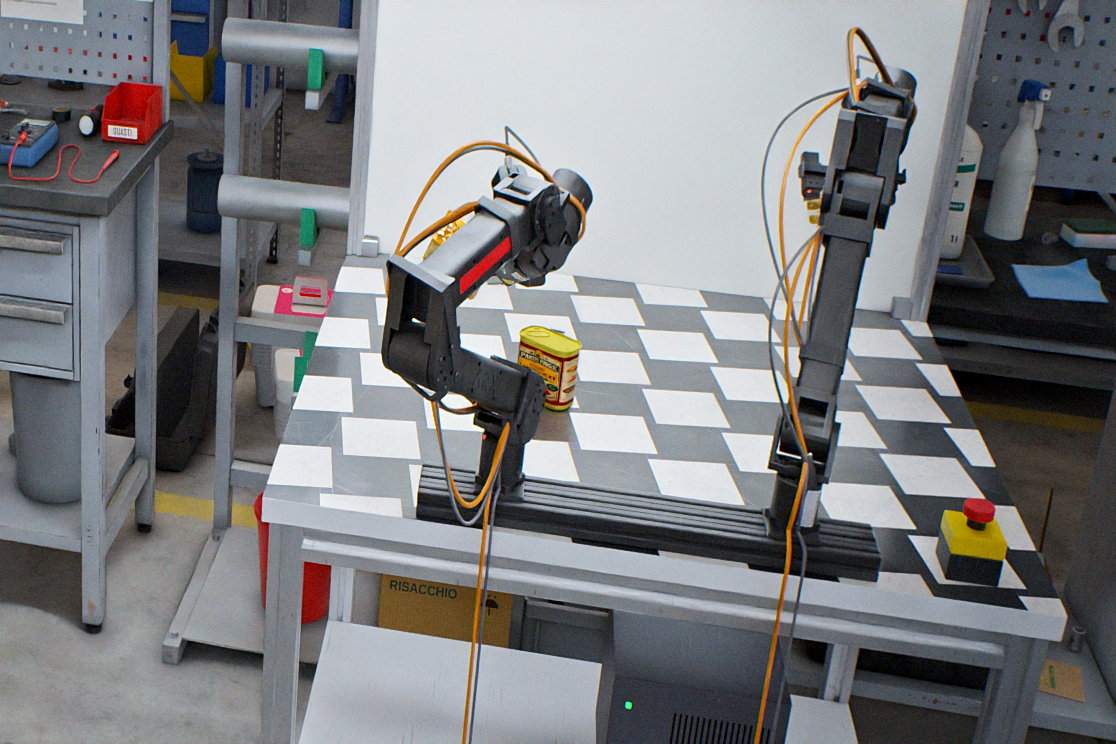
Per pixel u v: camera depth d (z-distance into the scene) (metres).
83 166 3.444
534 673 3.161
